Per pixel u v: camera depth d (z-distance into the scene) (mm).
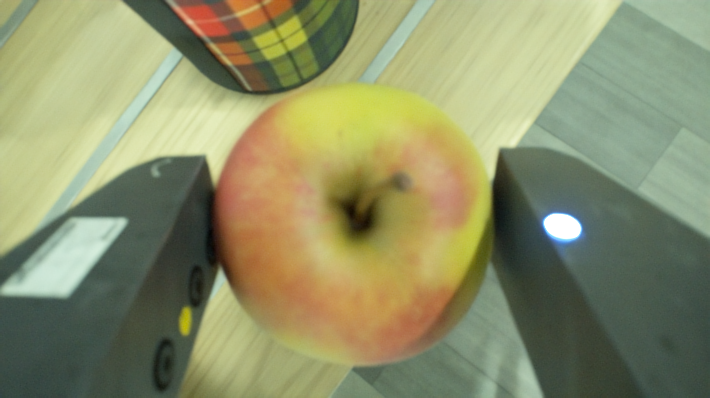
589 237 71
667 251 68
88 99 197
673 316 58
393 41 184
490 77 178
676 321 57
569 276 65
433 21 184
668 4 911
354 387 897
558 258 69
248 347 177
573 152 900
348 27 178
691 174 871
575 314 64
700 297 61
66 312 61
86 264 68
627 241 70
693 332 56
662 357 53
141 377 65
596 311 59
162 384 71
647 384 50
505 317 880
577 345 63
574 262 66
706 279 63
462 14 183
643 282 63
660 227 73
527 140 912
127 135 193
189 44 140
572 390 65
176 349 77
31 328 59
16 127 199
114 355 58
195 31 132
